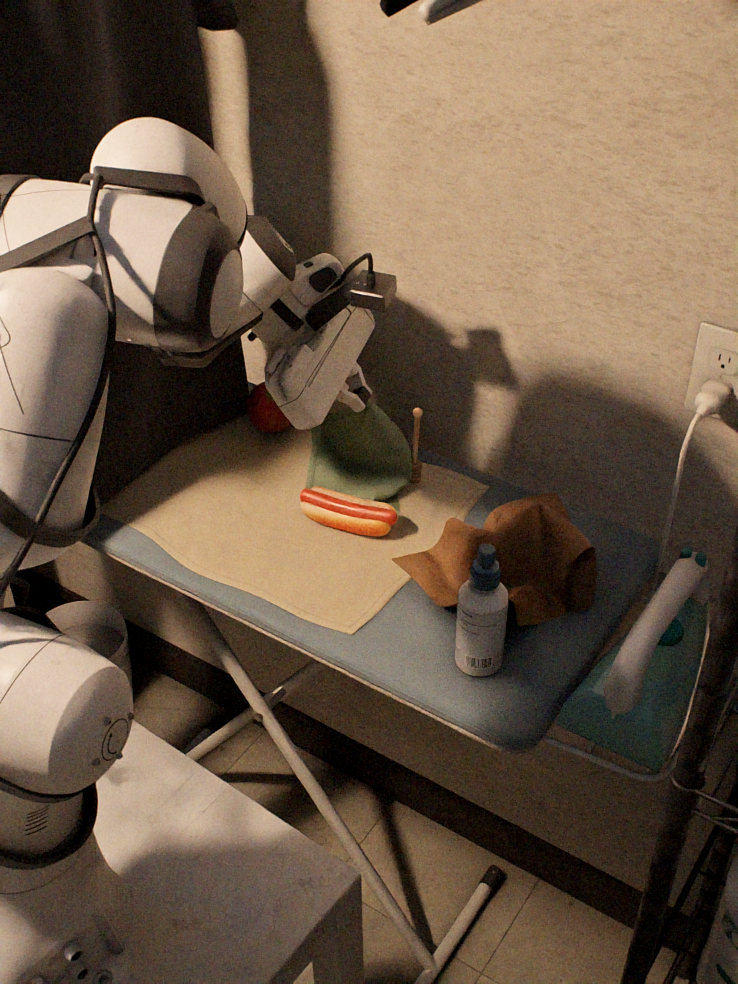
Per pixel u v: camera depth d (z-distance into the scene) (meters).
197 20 1.317
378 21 1.308
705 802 1.712
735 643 0.902
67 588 2.486
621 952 1.944
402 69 1.324
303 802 2.180
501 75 1.258
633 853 1.876
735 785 1.515
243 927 1.059
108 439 1.422
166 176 0.895
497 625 1.205
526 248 1.361
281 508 1.473
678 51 1.137
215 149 1.553
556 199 1.303
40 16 1.087
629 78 1.180
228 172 0.991
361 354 1.608
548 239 1.338
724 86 1.131
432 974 1.893
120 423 1.423
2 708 0.776
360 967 1.203
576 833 1.934
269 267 1.226
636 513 1.486
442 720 1.238
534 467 1.542
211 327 0.859
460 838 2.117
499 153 1.312
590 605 1.330
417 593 1.353
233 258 0.860
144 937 1.052
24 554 0.785
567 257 1.336
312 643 1.297
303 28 1.369
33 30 1.093
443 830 2.130
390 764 2.133
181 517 1.459
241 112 1.493
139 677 2.423
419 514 1.461
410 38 1.296
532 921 1.989
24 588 0.897
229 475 1.526
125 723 0.814
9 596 2.224
